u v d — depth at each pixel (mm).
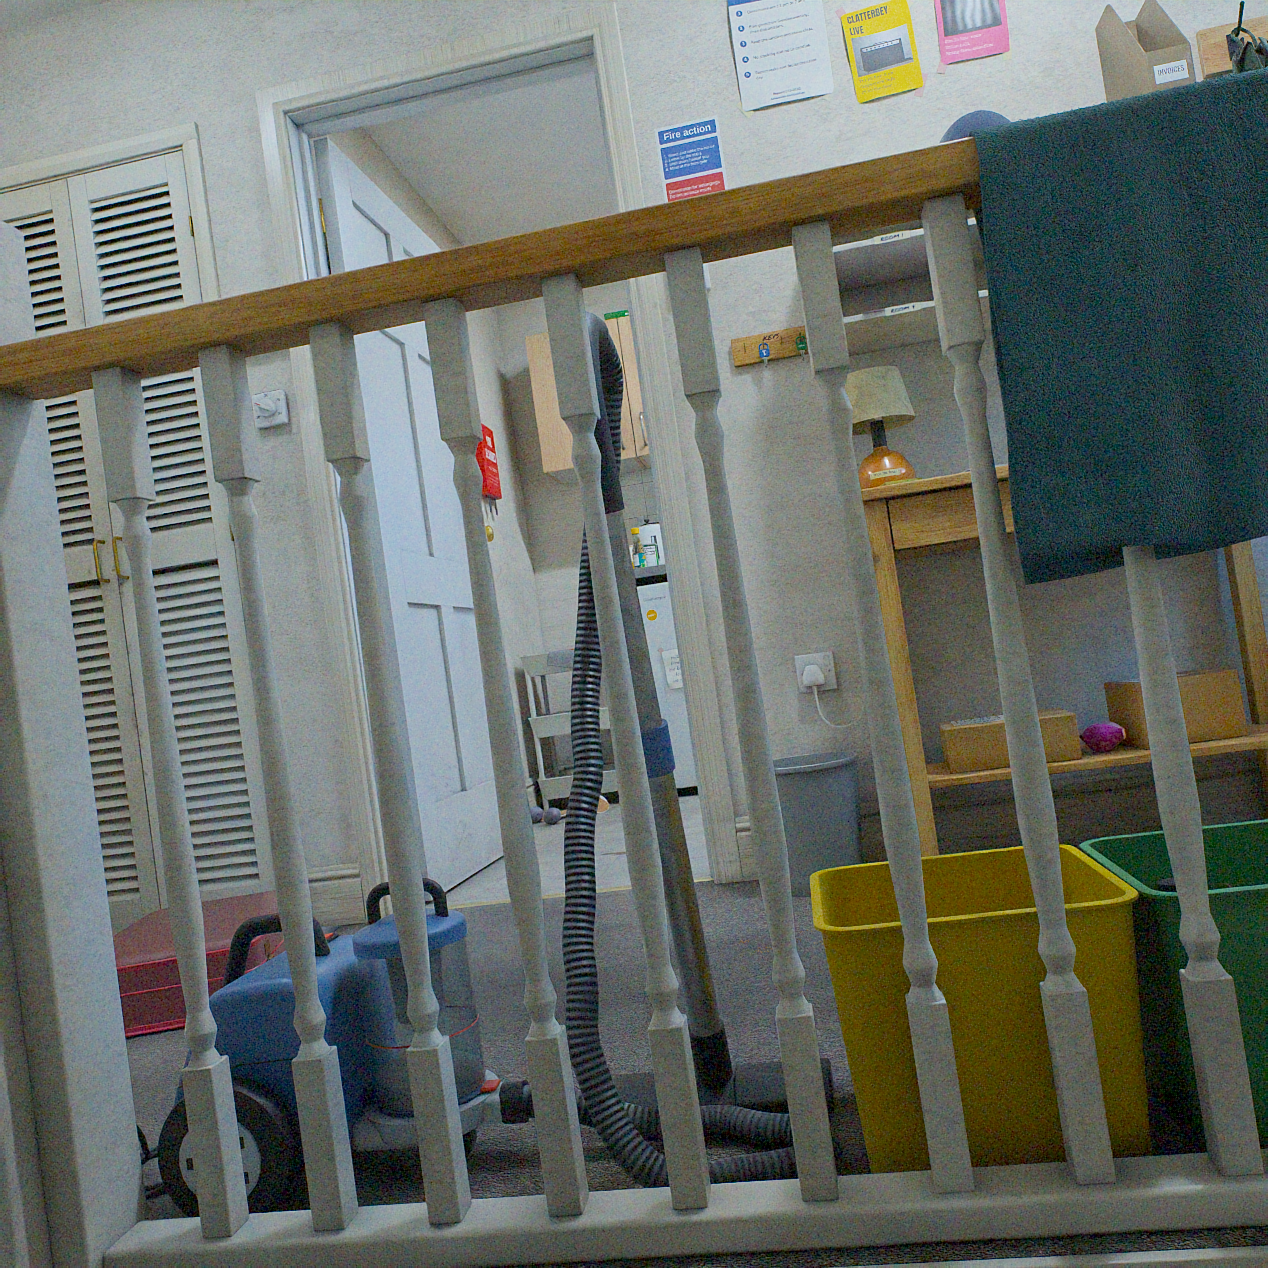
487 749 3197
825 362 887
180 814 991
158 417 2597
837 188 870
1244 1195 817
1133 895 910
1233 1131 831
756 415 2356
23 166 2639
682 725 3995
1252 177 820
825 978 1579
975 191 875
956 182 857
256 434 2551
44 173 2635
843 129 2330
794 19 2346
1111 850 1144
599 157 3768
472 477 942
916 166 861
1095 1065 848
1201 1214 822
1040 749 863
